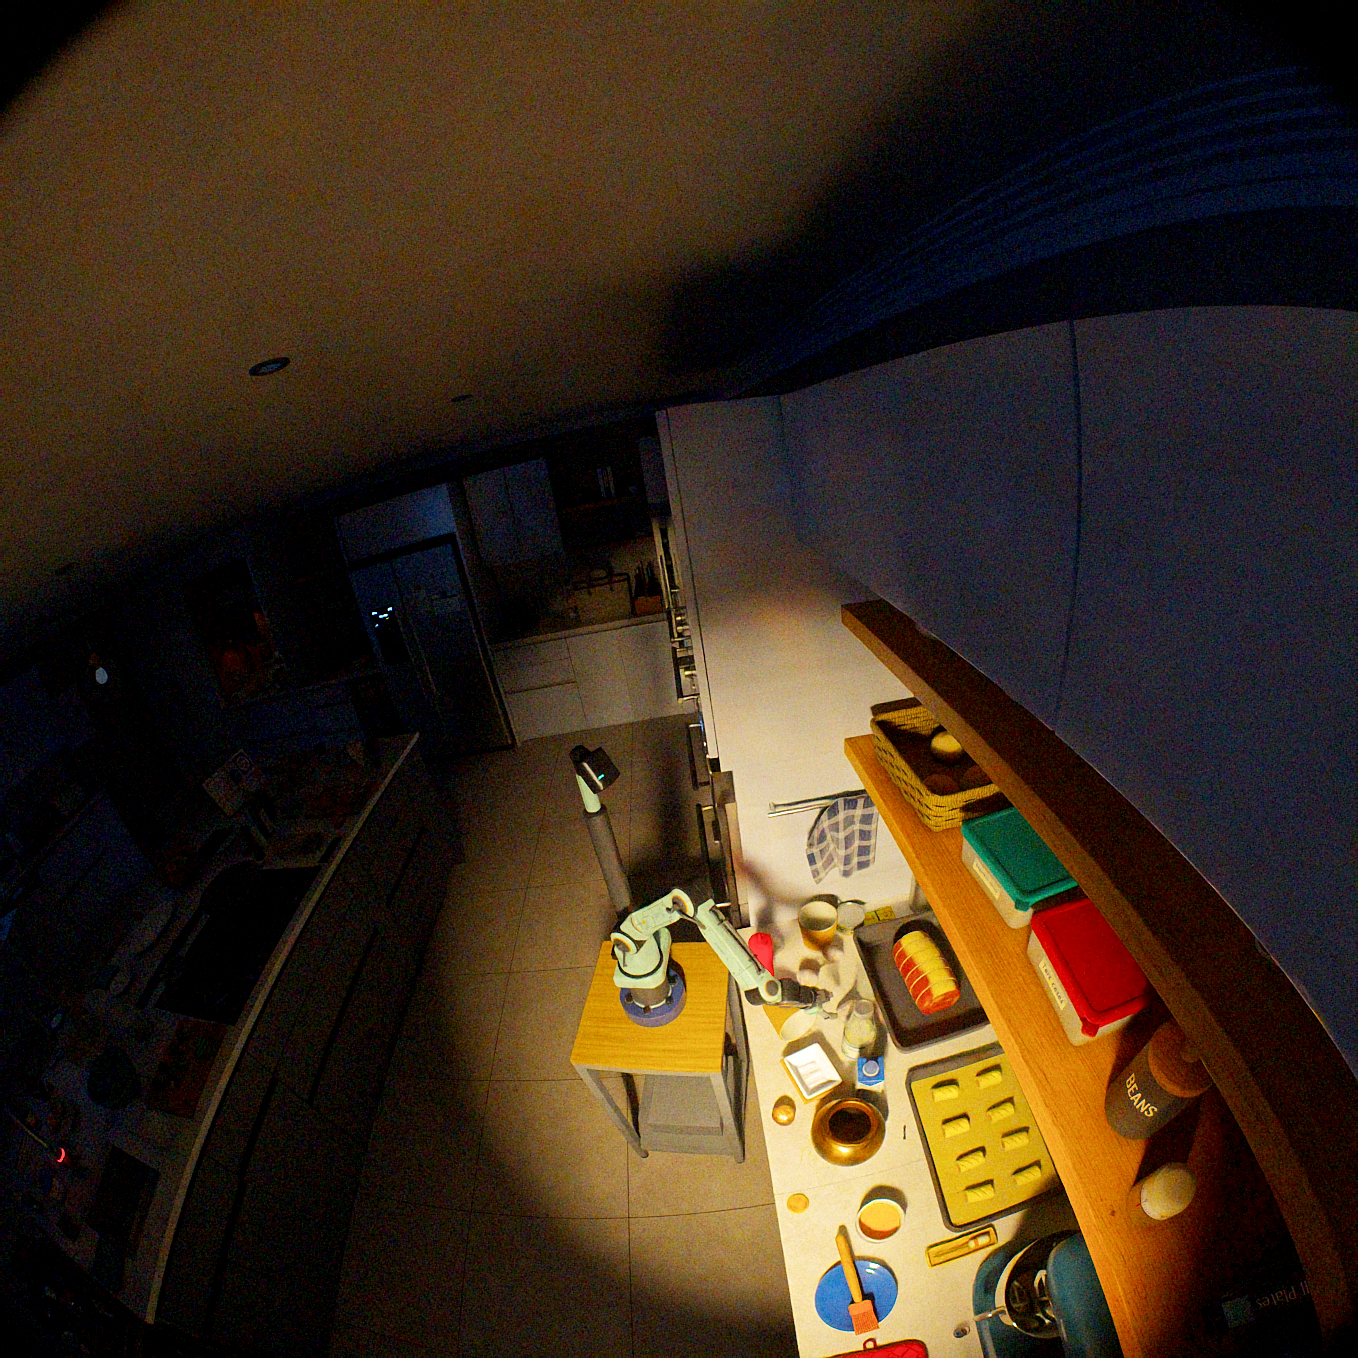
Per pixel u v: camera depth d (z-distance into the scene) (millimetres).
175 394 572
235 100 111
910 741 1096
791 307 1213
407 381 1232
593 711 4444
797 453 829
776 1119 916
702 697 1110
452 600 3804
